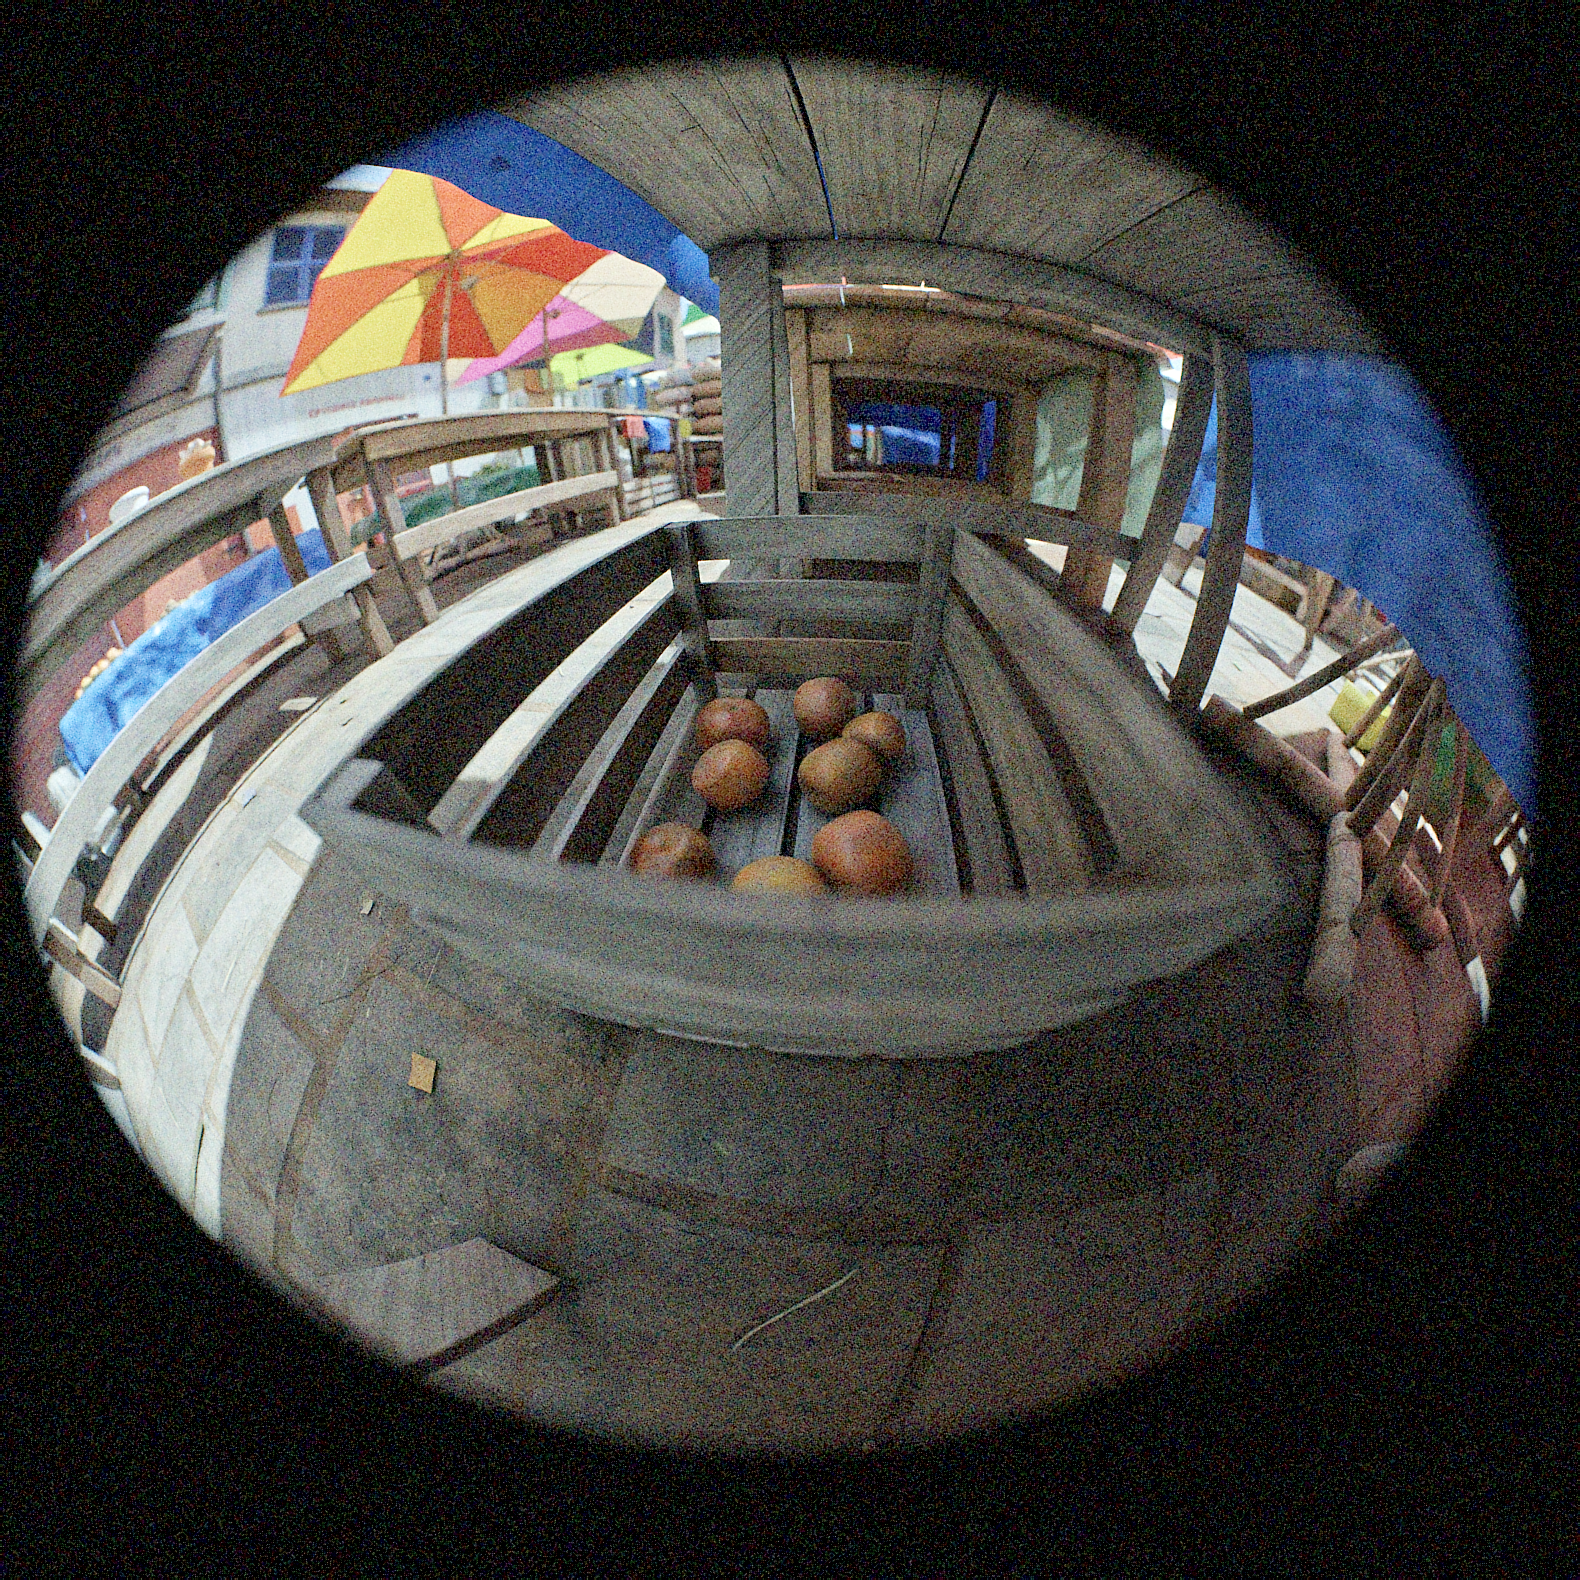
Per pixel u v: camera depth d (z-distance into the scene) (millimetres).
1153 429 491
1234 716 419
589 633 302
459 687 181
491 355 1827
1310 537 228
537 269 1092
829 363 1037
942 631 441
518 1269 80
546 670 255
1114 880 102
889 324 535
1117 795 137
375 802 114
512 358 2188
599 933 90
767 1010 128
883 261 262
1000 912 69
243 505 440
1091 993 113
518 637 223
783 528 414
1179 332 180
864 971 84
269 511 524
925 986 91
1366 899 126
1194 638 463
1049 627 197
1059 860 179
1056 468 1013
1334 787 270
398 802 125
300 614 606
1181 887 65
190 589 871
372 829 90
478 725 198
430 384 2206
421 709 158
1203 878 67
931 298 422
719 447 3259
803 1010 126
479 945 147
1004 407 1140
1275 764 359
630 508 2272
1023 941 67
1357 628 996
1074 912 66
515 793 232
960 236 186
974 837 313
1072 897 69
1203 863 70
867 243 240
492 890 84
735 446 466
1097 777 153
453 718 179
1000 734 273
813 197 142
